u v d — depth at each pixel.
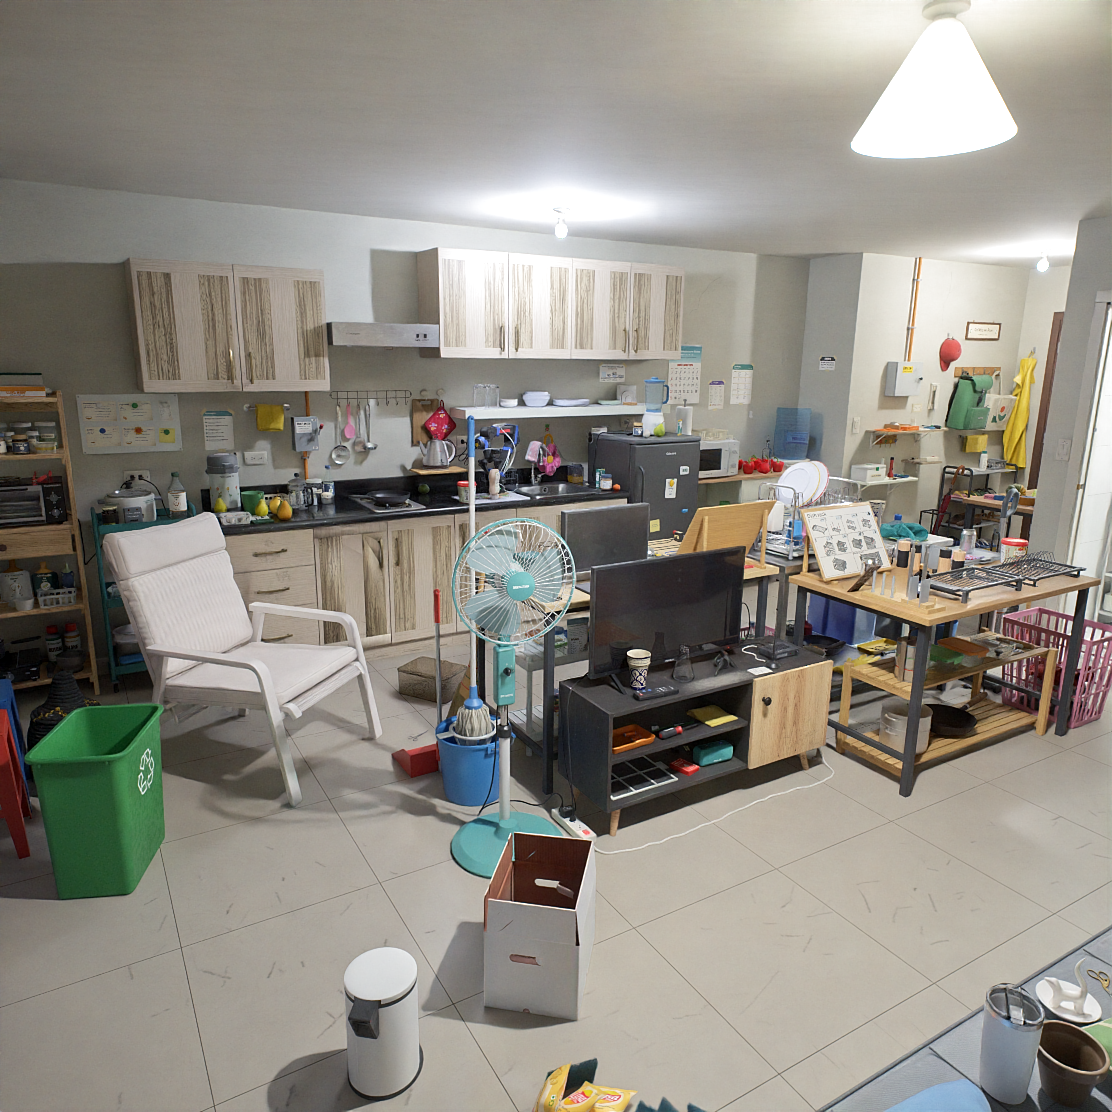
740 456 6.484
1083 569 3.684
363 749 3.633
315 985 2.286
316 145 3.075
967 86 1.730
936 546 3.838
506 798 2.916
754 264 6.154
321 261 4.578
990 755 3.656
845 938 2.495
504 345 4.864
